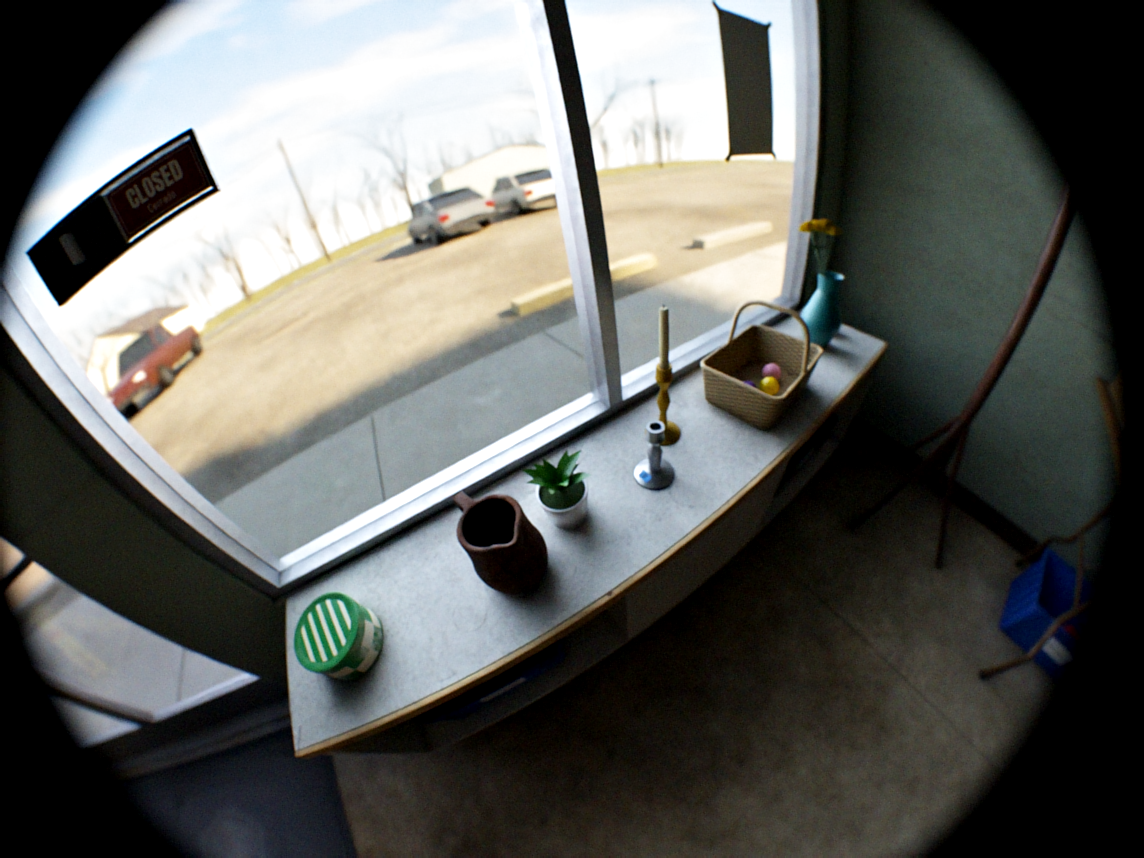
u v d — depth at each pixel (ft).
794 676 2.392
